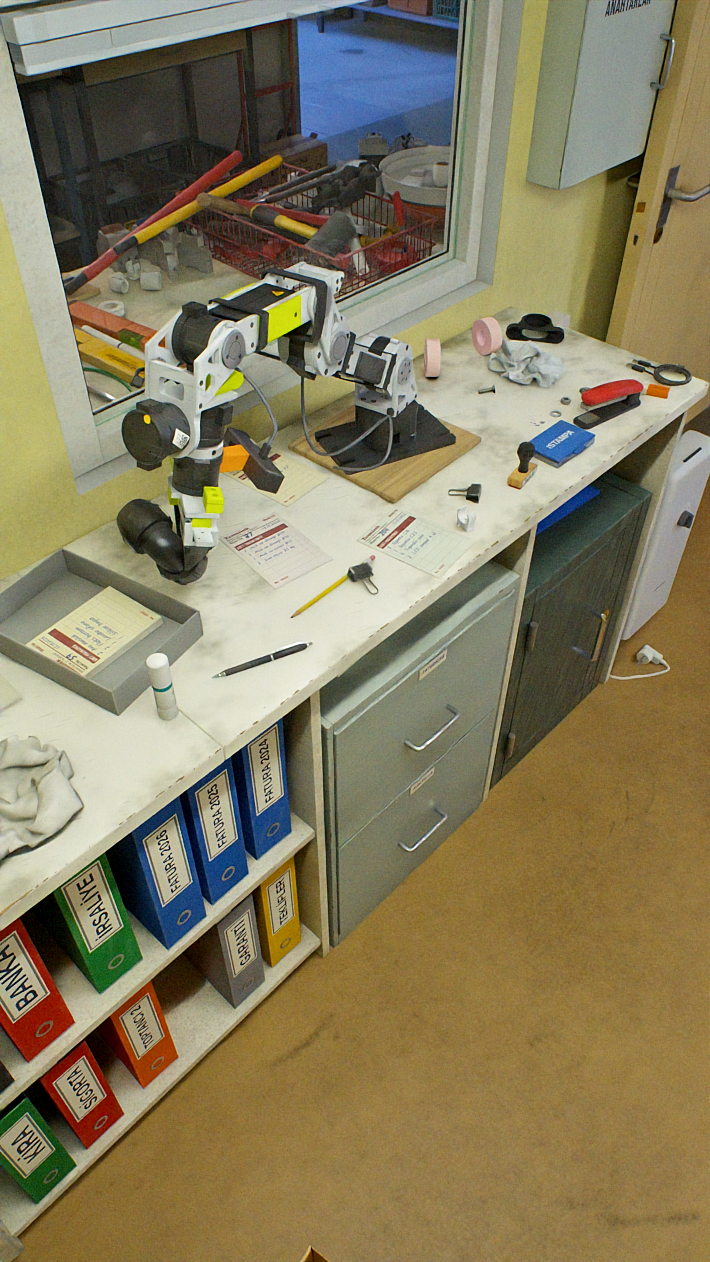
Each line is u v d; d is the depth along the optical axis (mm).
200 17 1117
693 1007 1718
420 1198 1494
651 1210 1482
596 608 1978
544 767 2116
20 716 1122
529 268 1913
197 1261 1433
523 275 1910
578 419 1592
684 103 1798
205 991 1669
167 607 1226
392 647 1430
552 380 1687
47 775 1003
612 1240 1452
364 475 1468
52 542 1343
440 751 1678
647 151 1857
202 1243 1450
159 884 1213
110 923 1202
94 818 1017
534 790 2070
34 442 1234
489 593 1520
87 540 1367
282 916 1611
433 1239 1453
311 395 1605
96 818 1017
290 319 1095
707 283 2323
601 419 1592
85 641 1194
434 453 1512
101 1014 1260
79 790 1044
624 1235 1457
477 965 1776
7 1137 1252
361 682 1377
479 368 1736
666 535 2095
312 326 1181
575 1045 1668
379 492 1439
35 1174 1371
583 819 2015
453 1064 1644
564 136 1650
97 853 1007
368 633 1225
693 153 1927
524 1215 1477
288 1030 1688
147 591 1228
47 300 1186
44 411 1222
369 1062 1647
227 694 1148
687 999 1729
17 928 1047
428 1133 1563
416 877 1913
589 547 1758
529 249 1878
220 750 1088
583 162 1721
